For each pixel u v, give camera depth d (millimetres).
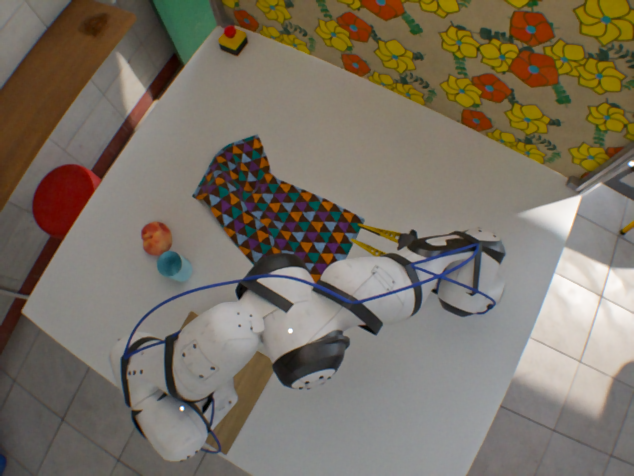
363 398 1061
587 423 1650
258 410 1056
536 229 1174
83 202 1501
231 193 1166
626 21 679
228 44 1308
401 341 1099
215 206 1145
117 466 1641
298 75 1328
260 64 1344
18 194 1544
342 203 1206
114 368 722
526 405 1685
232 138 1271
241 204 1182
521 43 878
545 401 1686
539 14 784
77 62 1261
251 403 1052
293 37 1303
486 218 1186
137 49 1829
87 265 1170
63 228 1472
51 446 1660
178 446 679
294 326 598
